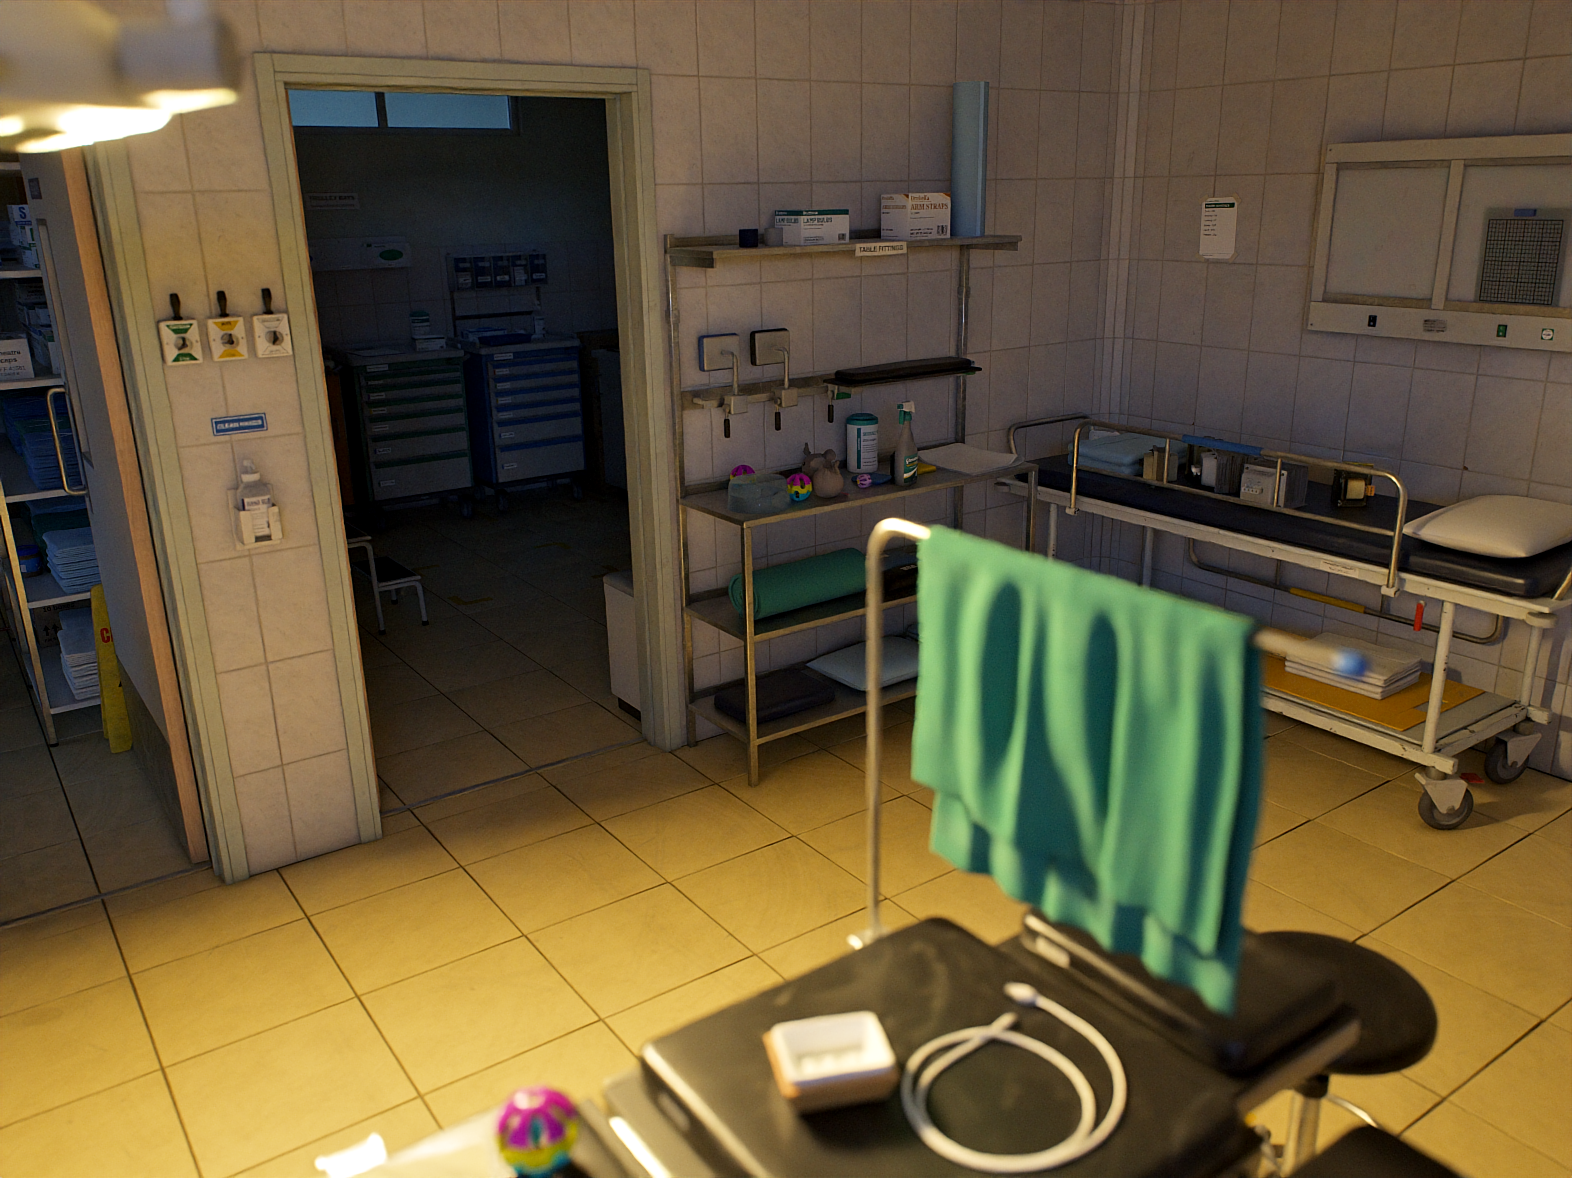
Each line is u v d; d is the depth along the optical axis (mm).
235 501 3181
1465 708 3760
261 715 3359
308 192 6728
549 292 7668
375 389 6652
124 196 2876
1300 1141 2086
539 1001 2892
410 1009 2873
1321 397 4285
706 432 3964
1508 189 3607
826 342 4153
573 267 7718
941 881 3361
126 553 3373
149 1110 2568
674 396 3832
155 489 3076
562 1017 2835
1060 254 4686
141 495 3200
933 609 1456
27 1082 2657
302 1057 2719
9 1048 2765
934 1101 1339
